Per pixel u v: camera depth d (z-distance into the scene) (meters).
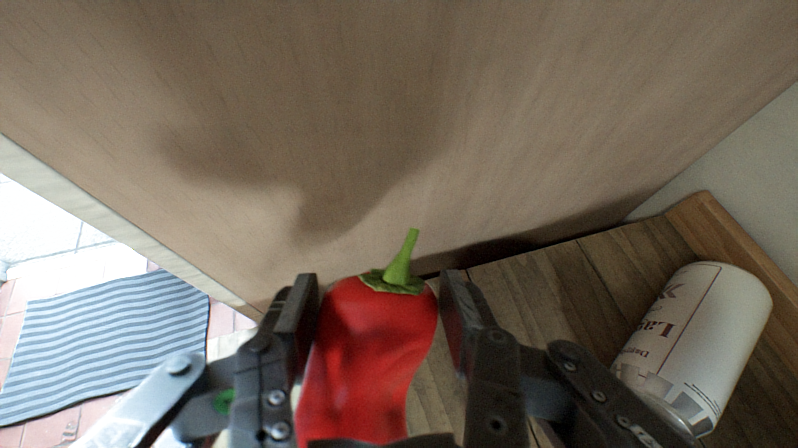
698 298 0.259
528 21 0.141
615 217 0.425
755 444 0.260
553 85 0.180
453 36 0.137
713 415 0.217
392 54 0.136
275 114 0.146
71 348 1.083
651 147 0.279
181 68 0.118
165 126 0.136
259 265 0.264
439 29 0.133
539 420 0.093
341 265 0.310
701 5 0.160
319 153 0.174
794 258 0.280
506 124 0.197
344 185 0.204
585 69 0.176
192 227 0.198
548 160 0.249
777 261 0.291
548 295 0.318
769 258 0.291
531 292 0.320
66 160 0.136
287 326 0.099
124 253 1.261
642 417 0.071
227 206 0.190
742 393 0.278
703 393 0.219
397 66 0.142
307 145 0.167
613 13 0.150
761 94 0.253
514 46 0.150
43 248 1.269
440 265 0.394
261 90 0.134
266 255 0.253
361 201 0.225
